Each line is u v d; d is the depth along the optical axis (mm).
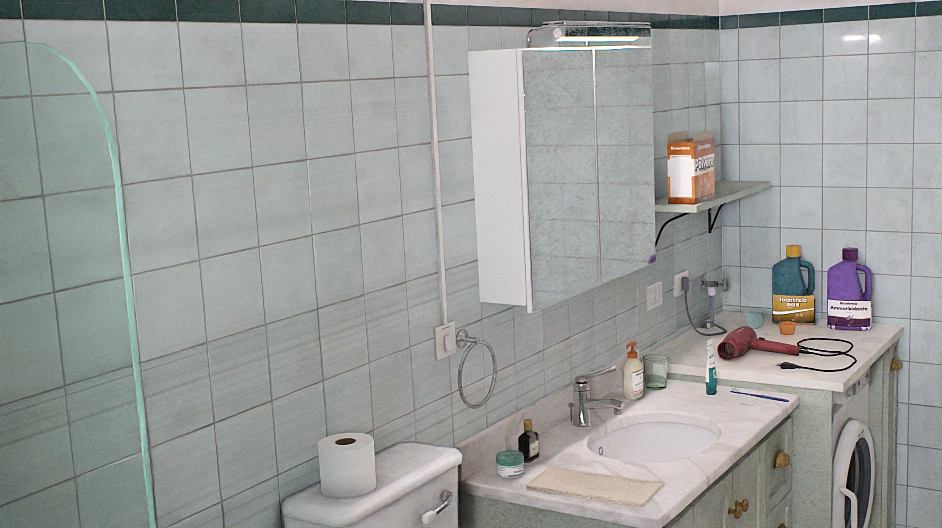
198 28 1965
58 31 1726
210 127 2001
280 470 2203
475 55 2673
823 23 3864
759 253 4127
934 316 3823
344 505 2142
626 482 2637
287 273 2191
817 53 3890
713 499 2786
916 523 3976
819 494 3336
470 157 2719
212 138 2006
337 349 2332
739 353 3527
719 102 4098
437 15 2572
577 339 3244
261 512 2164
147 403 1912
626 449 3187
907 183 3798
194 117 1968
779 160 4028
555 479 2682
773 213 4072
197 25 1963
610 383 3397
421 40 2525
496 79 2652
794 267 3927
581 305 3254
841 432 3585
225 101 2028
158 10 1888
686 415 3169
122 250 1037
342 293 2336
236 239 2070
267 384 2160
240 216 2075
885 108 3797
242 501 2119
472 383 2783
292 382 2220
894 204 3833
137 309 1884
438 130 2599
